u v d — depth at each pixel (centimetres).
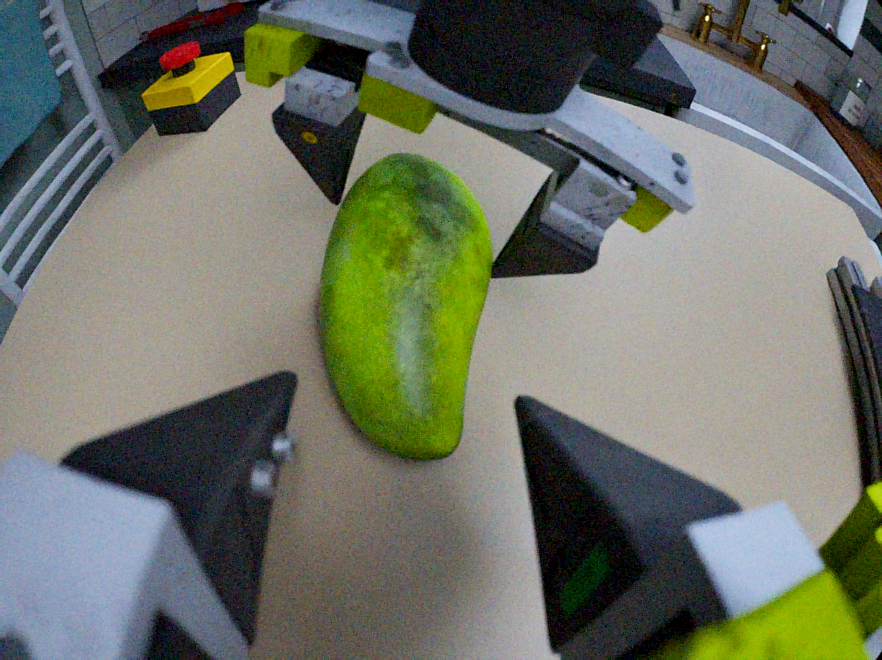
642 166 11.2
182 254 22.8
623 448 7.3
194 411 6.2
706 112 43.9
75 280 22.1
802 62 57.5
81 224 25.2
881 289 19.4
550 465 7.4
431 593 14.1
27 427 16.2
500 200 24.9
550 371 19.0
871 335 16.0
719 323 20.5
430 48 9.3
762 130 71.6
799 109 60.5
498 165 26.7
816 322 20.7
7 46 21.5
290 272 21.9
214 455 5.0
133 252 23.1
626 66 8.5
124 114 63.3
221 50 48.4
